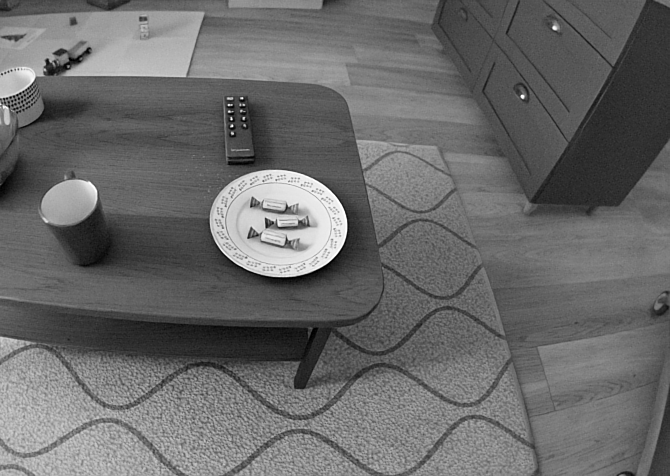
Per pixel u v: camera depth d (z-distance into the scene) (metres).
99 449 0.743
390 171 1.409
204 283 0.571
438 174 1.423
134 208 0.645
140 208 0.646
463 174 1.456
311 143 0.791
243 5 2.181
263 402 0.869
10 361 0.835
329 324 0.560
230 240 0.607
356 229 0.664
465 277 1.143
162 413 0.822
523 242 1.266
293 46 1.938
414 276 1.138
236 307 0.552
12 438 0.714
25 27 1.896
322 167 0.750
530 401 0.904
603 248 1.279
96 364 0.874
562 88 1.092
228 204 0.652
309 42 1.982
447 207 1.322
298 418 0.851
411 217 1.283
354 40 2.050
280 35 2.002
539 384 0.936
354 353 0.971
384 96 1.731
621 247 1.290
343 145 0.796
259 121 0.819
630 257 1.261
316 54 1.908
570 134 1.052
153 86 0.867
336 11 2.277
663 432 0.706
